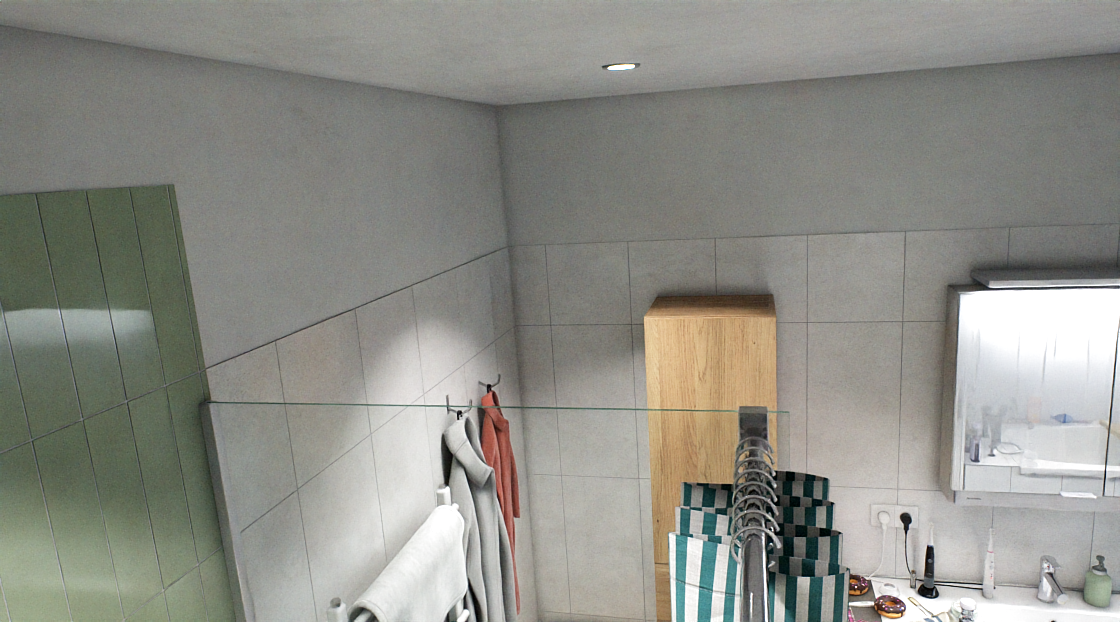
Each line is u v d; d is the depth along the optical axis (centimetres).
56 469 96.8
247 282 134.2
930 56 196.2
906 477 261.0
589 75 188.7
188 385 119.4
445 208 220.9
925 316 247.8
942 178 237.9
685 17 116.3
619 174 261.9
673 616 82.7
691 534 81.0
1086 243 231.9
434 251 213.0
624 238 266.4
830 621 73.3
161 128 115.0
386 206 185.4
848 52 175.7
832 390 260.4
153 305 112.7
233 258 130.6
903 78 234.2
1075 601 249.3
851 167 243.5
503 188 272.7
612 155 261.0
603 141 260.7
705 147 253.0
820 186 247.1
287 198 146.0
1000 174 233.7
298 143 149.7
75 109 100.5
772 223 253.3
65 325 98.2
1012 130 230.3
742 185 252.9
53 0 80.9
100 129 104.3
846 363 257.3
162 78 115.3
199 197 122.8
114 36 102.1
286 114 145.9
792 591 72.7
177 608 116.7
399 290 191.1
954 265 242.3
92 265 102.3
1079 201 230.2
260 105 138.2
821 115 242.2
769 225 253.6
